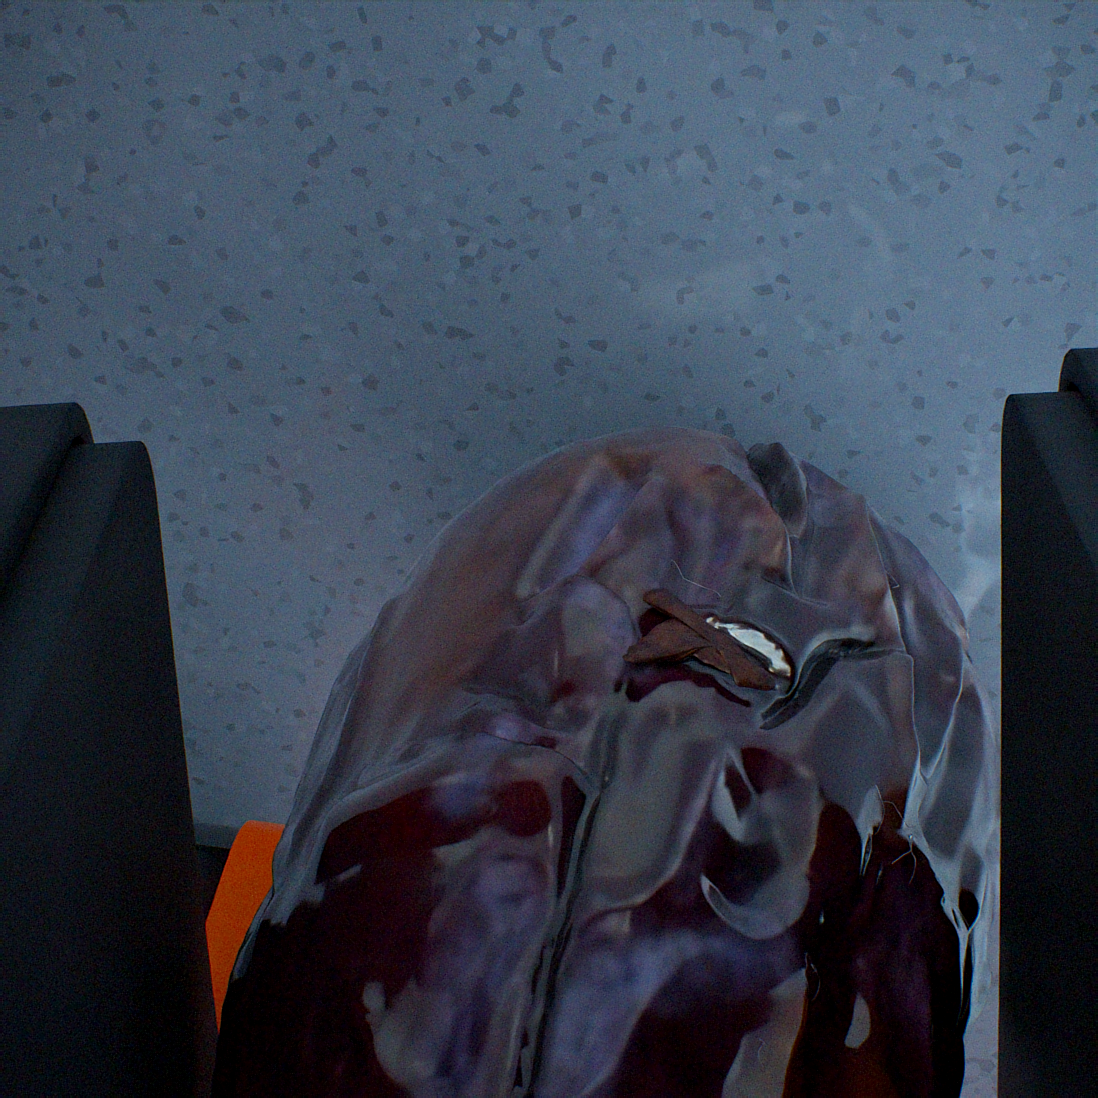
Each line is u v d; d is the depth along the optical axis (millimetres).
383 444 118
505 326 114
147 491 92
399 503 120
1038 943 90
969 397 113
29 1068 68
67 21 109
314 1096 86
